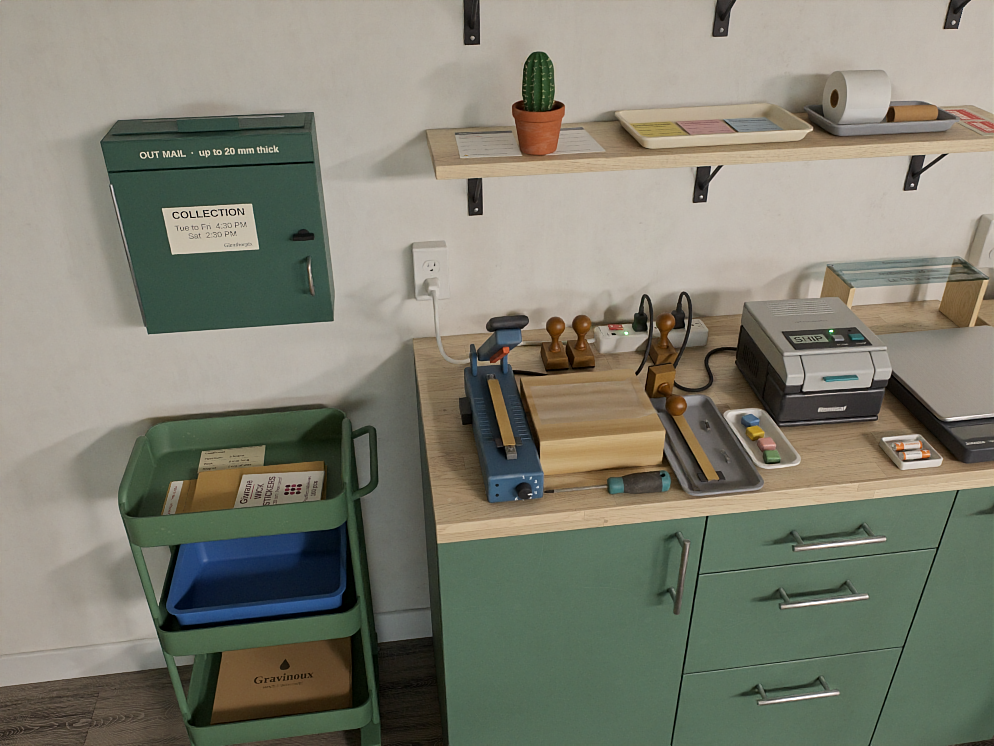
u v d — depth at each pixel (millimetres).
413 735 2060
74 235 1632
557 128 1469
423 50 1551
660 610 1551
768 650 1654
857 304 1973
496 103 1619
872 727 1839
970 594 1656
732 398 1646
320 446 1841
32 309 1695
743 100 1685
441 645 1561
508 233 1758
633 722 1709
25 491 1909
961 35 1681
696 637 1604
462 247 1759
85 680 2198
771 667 1683
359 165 1642
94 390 1805
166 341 1772
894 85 1714
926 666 1754
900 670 1749
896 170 1812
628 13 1569
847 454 1496
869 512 1499
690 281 1878
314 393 1886
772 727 1786
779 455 1491
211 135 1452
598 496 1403
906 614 1659
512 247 1775
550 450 1423
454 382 1697
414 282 1744
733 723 1759
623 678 1635
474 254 1771
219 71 1520
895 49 1677
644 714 1701
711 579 1529
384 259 1748
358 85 1566
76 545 2005
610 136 1578
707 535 1471
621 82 1632
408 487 2058
